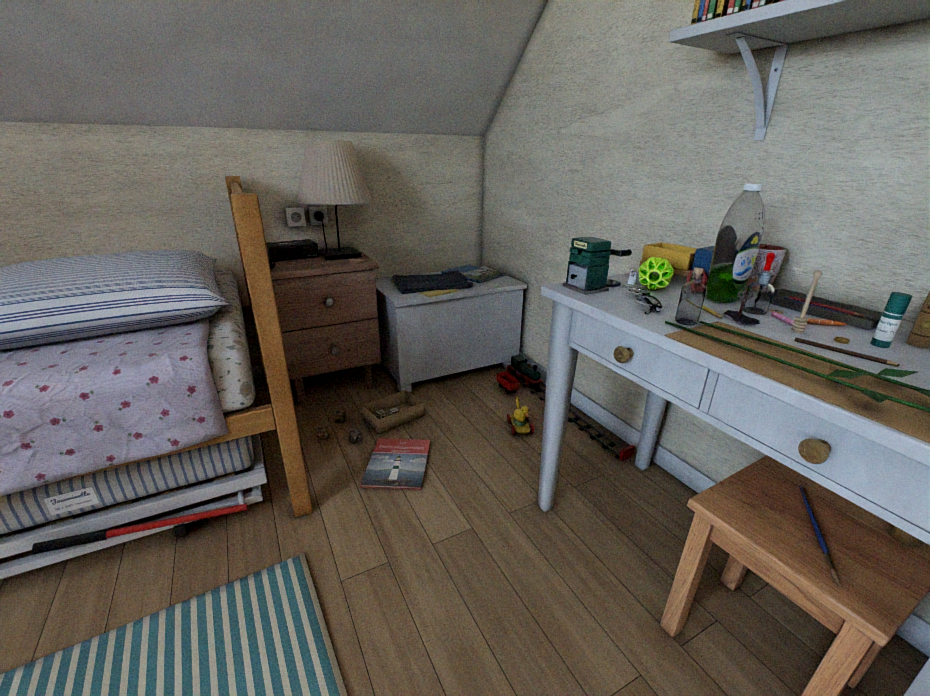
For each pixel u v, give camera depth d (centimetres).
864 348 69.8
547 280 180.2
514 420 161.6
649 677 85.0
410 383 184.3
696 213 117.3
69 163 140.3
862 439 54.0
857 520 75.5
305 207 178.3
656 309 84.3
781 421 62.4
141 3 114.8
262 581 102.2
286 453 112.3
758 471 87.3
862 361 65.3
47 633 90.8
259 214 89.3
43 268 109.8
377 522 120.3
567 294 95.0
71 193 143.3
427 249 210.5
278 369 103.1
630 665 87.0
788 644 90.9
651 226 130.7
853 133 85.1
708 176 112.5
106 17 115.0
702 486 130.4
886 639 56.9
